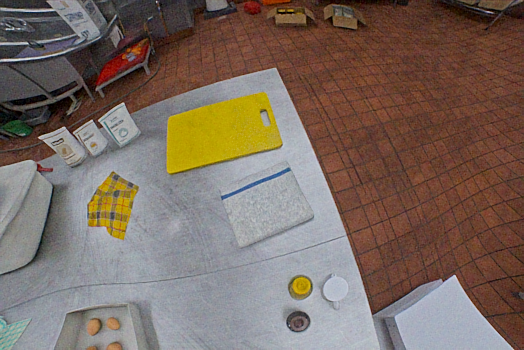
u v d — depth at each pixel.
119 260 0.786
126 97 2.695
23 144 2.679
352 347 0.579
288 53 2.698
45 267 0.780
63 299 0.707
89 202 0.916
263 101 1.063
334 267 0.723
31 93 2.293
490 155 1.795
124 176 0.970
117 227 0.847
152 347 0.615
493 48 2.652
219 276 0.744
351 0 3.613
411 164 1.863
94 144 0.989
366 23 3.067
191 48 3.016
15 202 0.759
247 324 0.661
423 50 2.707
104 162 1.026
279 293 0.703
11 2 2.184
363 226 1.676
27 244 0.783
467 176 1.726
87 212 0.886
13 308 0.715
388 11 3.390
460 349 0.831
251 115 1.030
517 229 1.446
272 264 0.750
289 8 3.050
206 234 0.817
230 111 1.054
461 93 2.246
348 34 2.874
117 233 0.839
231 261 0.766
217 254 0.781
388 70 2.457
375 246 1.593
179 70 2.777
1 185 0.817
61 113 2.941
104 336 0.630
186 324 0.666
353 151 1.979
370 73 2.436
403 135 2.009
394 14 3.328
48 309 0.695
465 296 0.922
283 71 2.535
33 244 0.803
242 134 0.986
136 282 0.743
